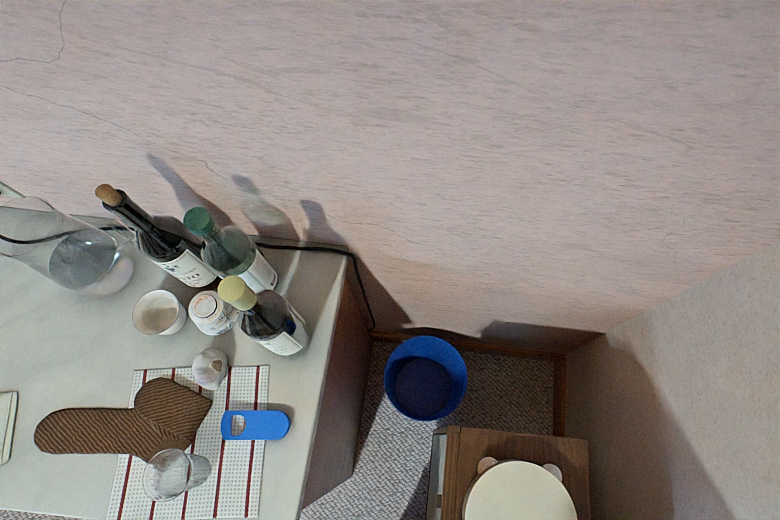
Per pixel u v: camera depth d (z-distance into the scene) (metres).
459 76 0.451
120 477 0.760
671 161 0.533
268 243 0.911
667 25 0.370
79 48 0.482
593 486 1.239
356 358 1.322
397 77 0.463
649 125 0.481
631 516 1.015
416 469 1.566
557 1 0.363
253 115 0.552
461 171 0.610
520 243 0.799
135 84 0.525
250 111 0.545
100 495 0.752
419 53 0.430
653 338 1.009
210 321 0.803
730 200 0.592
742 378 0.717
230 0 0.401
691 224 0.662
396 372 1.630
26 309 0.864
